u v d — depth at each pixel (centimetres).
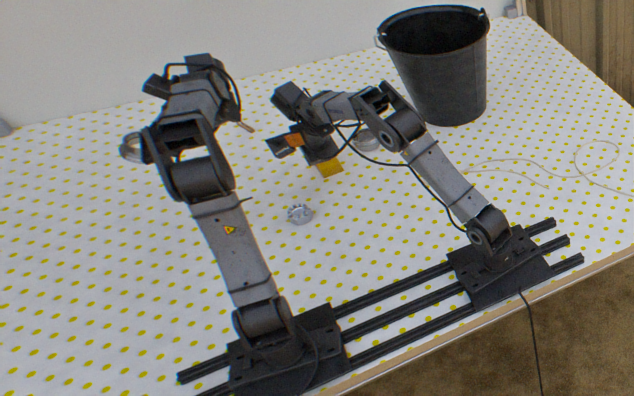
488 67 194.4
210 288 125.4
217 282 126.6
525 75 190.8
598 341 204.8
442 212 142.6
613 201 145.8
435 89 157.4
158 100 177.5
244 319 99.5
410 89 161.3
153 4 165.0
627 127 169.5
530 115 173.8
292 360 107.3
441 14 169.5
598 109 176.3
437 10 168.8
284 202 145.1
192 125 94.9
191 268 129.5
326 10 188.4
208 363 110.3
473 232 115.9
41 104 166.3
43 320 119.8
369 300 120.7
